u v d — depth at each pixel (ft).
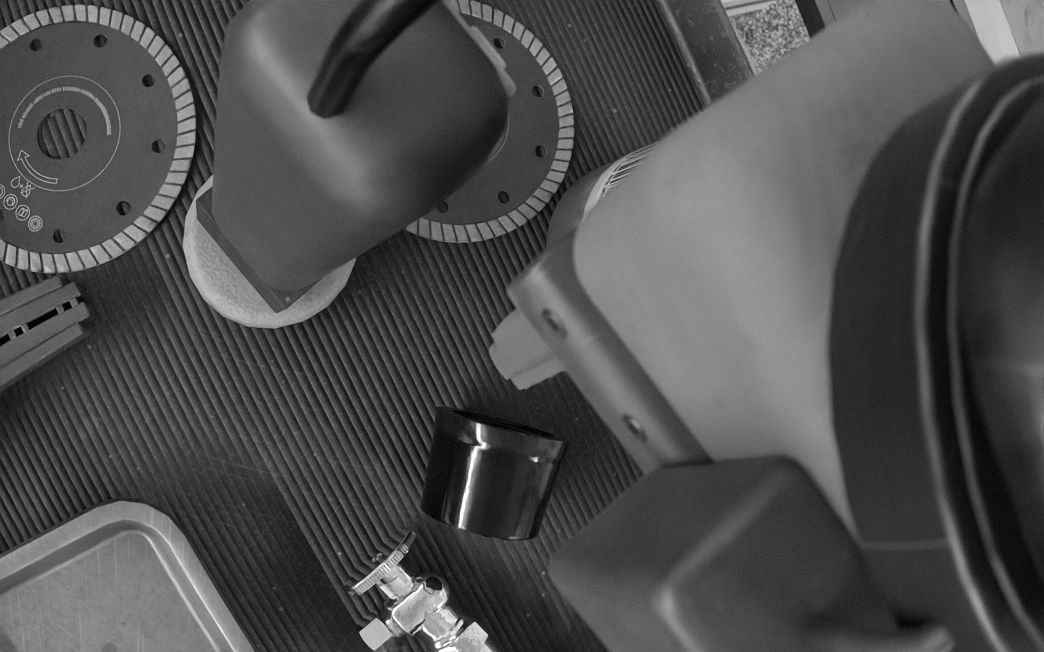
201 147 1.029
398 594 1.067
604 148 1.264
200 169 1.028
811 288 0.225
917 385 0.183
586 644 1.235
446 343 1.159
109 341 0.978
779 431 0.255
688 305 0.253
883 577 0.206
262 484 1.053
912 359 0.185
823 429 0.236
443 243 1.160
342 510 1.095
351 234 0.431
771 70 0.252
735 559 0.239
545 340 0.377
